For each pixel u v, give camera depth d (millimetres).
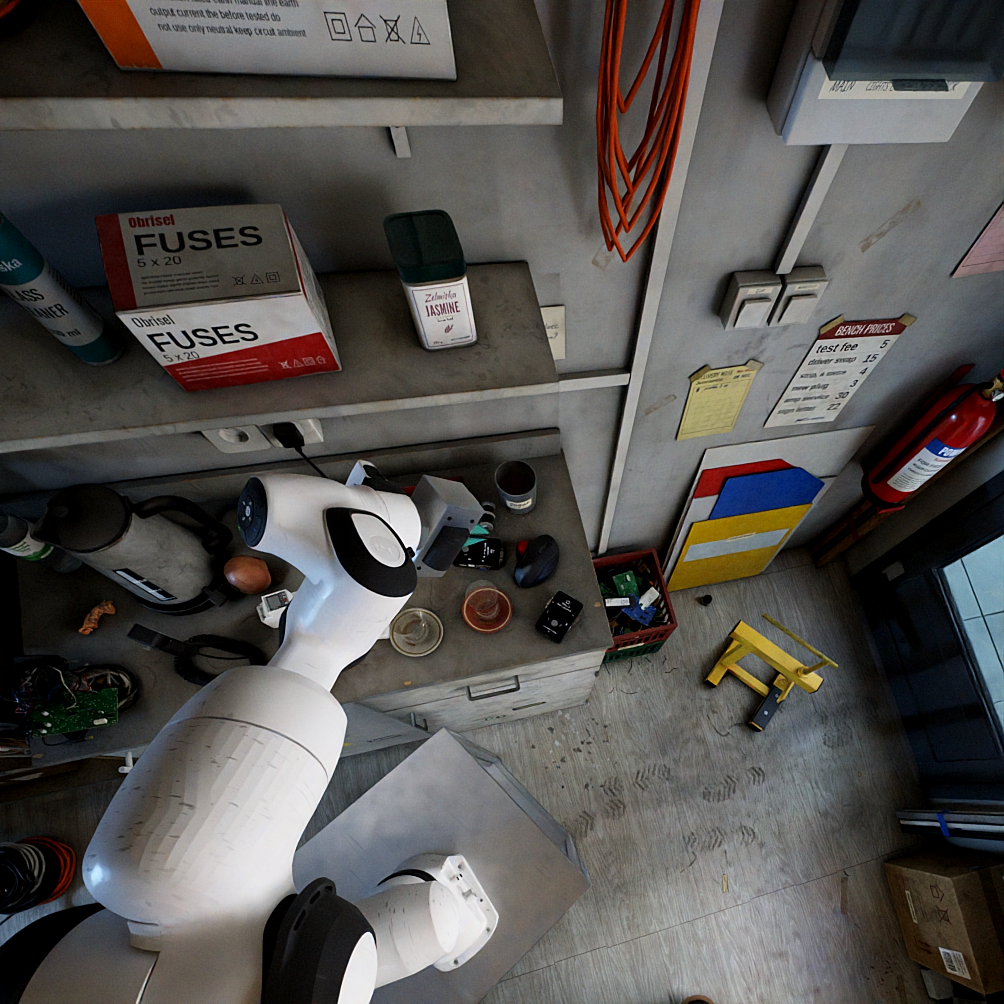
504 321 711
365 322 680
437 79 398
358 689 999
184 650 835
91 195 554
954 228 865
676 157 644
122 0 330
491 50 412
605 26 486
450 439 1054
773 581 2191
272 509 480
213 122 378
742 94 612
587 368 962
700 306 890
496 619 1062
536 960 1771
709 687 2056
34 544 879
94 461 889
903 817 2026
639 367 970
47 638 937
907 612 1992
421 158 595
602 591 1751
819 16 521
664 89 557
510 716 1727
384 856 958
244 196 588
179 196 574
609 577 1844
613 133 560
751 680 2048
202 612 984
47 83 349
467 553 1055
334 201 614
